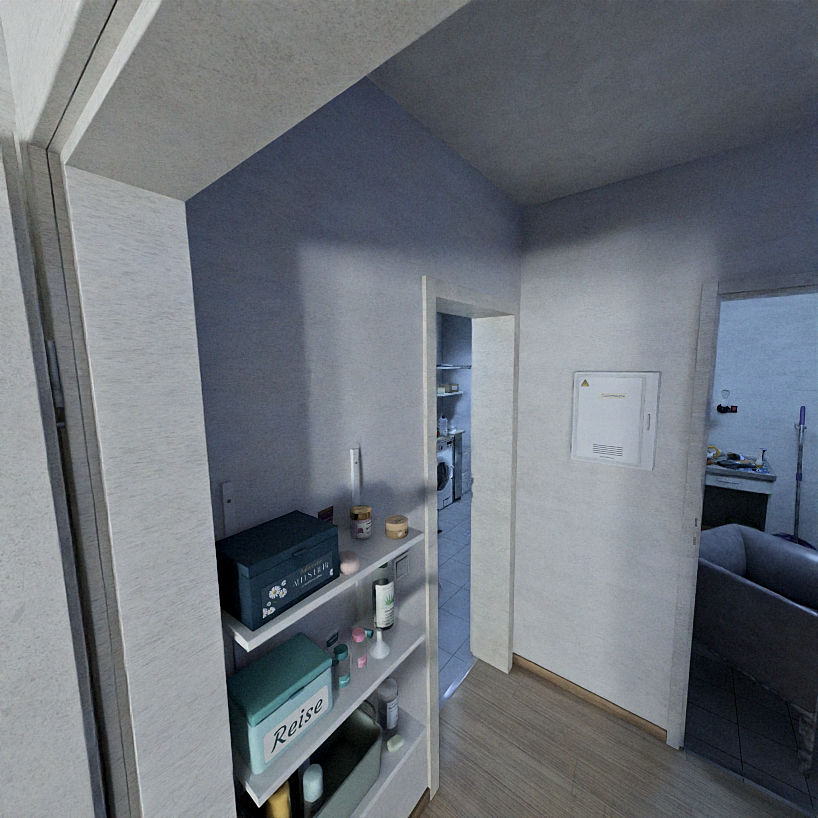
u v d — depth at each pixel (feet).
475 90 3.421
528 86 3.383
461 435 14.995
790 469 10.097
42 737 1.409
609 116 3.817
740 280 4.489
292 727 2.395
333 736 3.313
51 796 1.442
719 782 5.055
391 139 3.534
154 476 1.686
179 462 1.764
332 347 3.136
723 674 6.752
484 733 5.718
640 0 2.607
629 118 3.855
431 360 4.210
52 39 0.988
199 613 1.885
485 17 2.708
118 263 1.535
